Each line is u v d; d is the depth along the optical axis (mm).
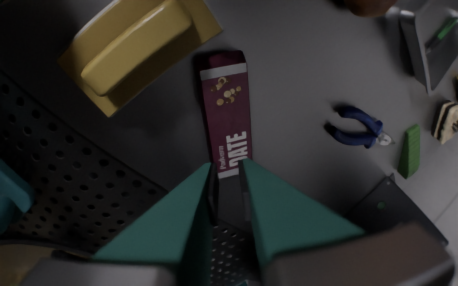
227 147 221
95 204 227
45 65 141
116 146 201
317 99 242
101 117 182
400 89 279
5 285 177
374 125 278
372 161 345
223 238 325
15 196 144
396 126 321
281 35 192
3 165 136
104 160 259
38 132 166
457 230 340
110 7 124
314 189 328
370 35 217
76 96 165
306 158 286
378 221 357
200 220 56
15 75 132
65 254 233
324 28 199
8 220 132
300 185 311
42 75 144
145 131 203
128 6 128
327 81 234
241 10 171
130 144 205
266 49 196
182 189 68
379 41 225
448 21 234
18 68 131
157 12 111
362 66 237
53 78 149
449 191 398
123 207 241
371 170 359
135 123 196
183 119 209
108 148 199
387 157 358
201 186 69
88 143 190
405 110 308
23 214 156
